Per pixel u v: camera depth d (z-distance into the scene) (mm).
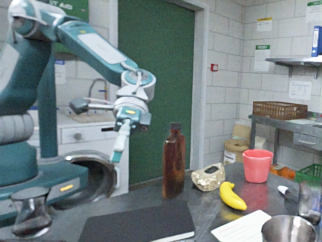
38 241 455
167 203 643
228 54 3143
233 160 2815
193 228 518
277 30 2957
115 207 604
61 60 1835
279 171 2608
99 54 571
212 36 2906
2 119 687
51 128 886
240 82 3389
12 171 705
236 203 628
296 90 2829
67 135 1490
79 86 1947
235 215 612
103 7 2001
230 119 3336
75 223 529
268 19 3028
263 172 816
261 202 691
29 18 584
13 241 452
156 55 2573
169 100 2762
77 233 497
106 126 1653
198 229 543
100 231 483
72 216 553
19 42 625
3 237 468
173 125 667
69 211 571
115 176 1704
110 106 506
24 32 603
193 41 2901
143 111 524
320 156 2683
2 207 661
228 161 2849
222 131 3248
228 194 647
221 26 2991
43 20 603
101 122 1630
